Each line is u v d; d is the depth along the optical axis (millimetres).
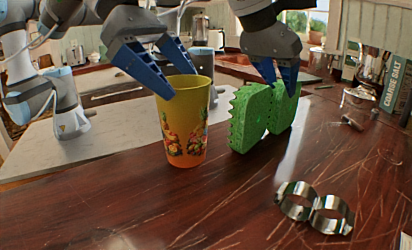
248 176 273
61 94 429
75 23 267
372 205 199
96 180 259
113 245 172
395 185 222
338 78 948
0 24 223
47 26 225
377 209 191
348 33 854
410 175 235
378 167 268
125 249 170
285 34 236
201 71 602
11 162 373
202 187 255
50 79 394
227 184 259
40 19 217
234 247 176
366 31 755
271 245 175
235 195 241
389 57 573
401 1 508
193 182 263
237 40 1663
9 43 256
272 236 185
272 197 235
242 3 222
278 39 238
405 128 405
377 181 238
